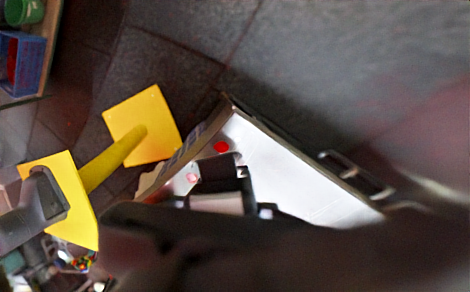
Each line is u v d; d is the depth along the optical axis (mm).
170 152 745
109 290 276
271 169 71
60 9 1013
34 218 435
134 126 942
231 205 64
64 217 467
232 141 114
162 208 105
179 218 83
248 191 54
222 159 94
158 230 86
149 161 888
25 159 2482
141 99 850
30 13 1053
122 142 731
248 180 64
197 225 66
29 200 466
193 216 76
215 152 137
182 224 76
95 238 375
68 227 482
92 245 391
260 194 81
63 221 500
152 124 823
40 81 1467
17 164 2409
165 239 71
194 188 112
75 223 443
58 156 438
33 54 1290
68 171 417
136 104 890
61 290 1898
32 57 1309
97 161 629
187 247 52
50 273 2554
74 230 456
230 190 69
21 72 1373
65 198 452
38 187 473
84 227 409
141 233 79
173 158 395
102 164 611
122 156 670
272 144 70
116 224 102
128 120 972
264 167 78
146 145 889
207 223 62
